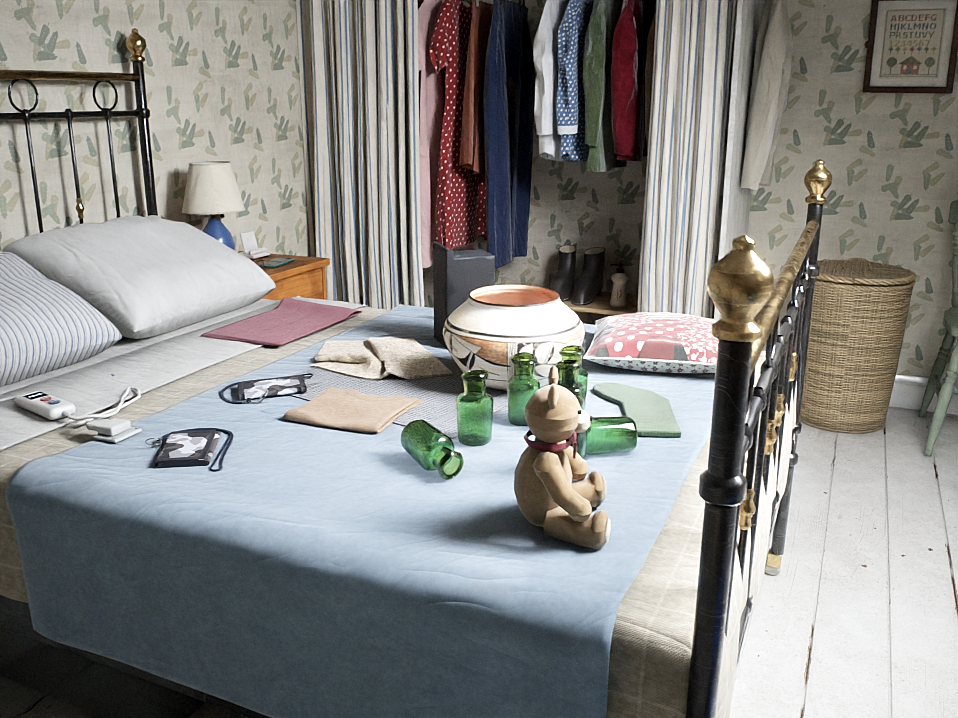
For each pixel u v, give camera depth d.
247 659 1.162
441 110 3.416
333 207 3.488
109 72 2.463
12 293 1.834
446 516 1.171
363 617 1.053
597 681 0.937
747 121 2.967
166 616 1.209
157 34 2.697
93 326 1.896
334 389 1.650
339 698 1.106
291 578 1.082
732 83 2.720
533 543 1.099
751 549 1.277
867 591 2.074
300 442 1.428
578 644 0.933
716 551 0.842
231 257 2.394
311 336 2.117
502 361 1.583
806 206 3.308
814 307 3.031
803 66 3.184
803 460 2.847
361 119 3.315
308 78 3.409
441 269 1.947
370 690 1.081
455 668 1.016
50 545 1.280
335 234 3.518
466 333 1.607
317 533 1.109
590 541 1.074
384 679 1.067
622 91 2.932
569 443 1.096
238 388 1.655
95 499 1.227
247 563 1.109
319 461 1.352
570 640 0.936
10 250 2.111
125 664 1.301
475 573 1.015
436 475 1.301
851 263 3.191
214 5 2.913
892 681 1.744
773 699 1.696
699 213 2.862
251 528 1.130
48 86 2.358
